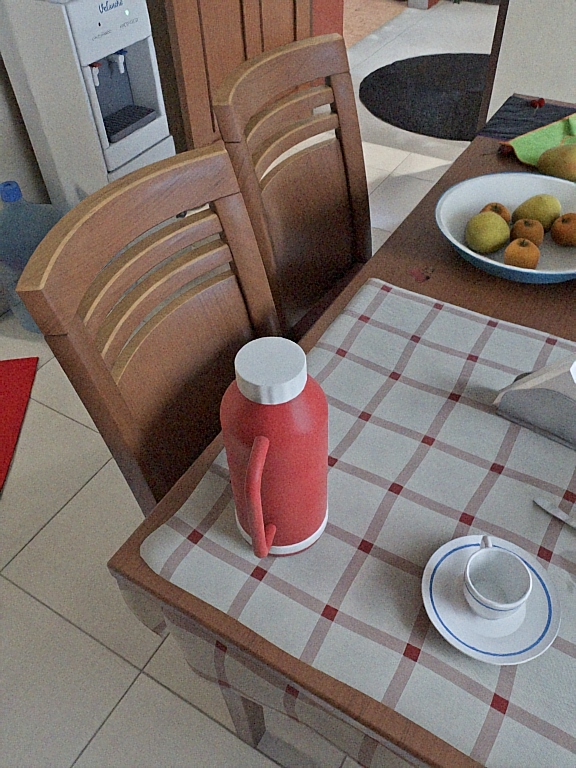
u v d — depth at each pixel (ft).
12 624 4.724
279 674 2.055
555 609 2.094
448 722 1.908
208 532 2.400
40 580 4.964
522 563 2.060
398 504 2.461
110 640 4.614
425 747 1.875
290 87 4.082
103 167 6.207
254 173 3.798
